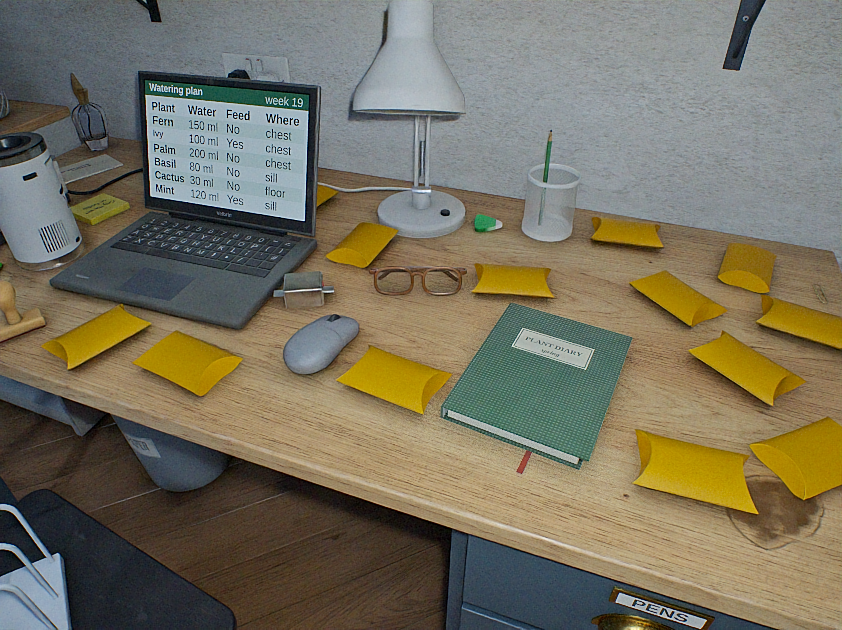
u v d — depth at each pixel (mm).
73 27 1193
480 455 581
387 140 1092
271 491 1417
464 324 751
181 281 802
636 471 565
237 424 614
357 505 1386
